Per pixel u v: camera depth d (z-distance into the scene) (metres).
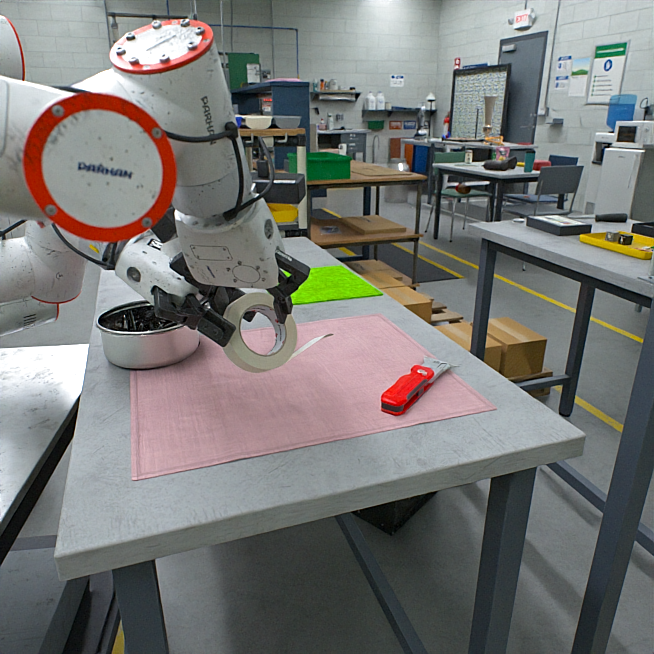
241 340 0.660
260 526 0.549
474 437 0.659
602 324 3.302
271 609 1.422
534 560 1.574
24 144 0.273
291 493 0.564
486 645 0.803
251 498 0.557
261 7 8.501
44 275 0.706
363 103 9.544
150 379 0.802
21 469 0.793
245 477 0.589
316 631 1.362
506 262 4.657
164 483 0.580
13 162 0.277
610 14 6.202
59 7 7.673
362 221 3.663
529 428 0.678
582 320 2.145
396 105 9.749
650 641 1.333
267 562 1.570
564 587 1.485
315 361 0.856
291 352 0.697
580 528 1.694
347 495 0.573
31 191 0.279
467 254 4.920
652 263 1.283
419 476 0.597
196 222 0.517
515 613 1.408
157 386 0.780
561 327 3.260
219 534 0.536
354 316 1.045
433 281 4.146
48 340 3.101
